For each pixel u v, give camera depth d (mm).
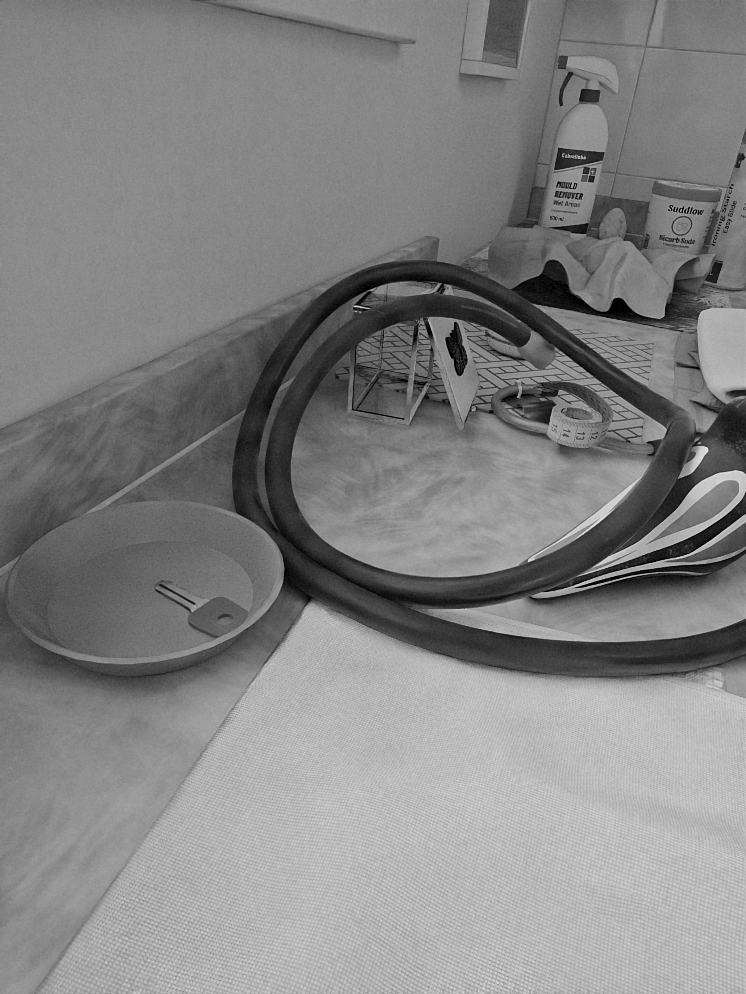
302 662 307
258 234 518
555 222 1195
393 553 385
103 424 384
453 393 499
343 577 342
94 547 353
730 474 360
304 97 527
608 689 307
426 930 211
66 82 331
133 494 414
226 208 473
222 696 288
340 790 242
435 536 403
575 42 1262
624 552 355
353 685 295
